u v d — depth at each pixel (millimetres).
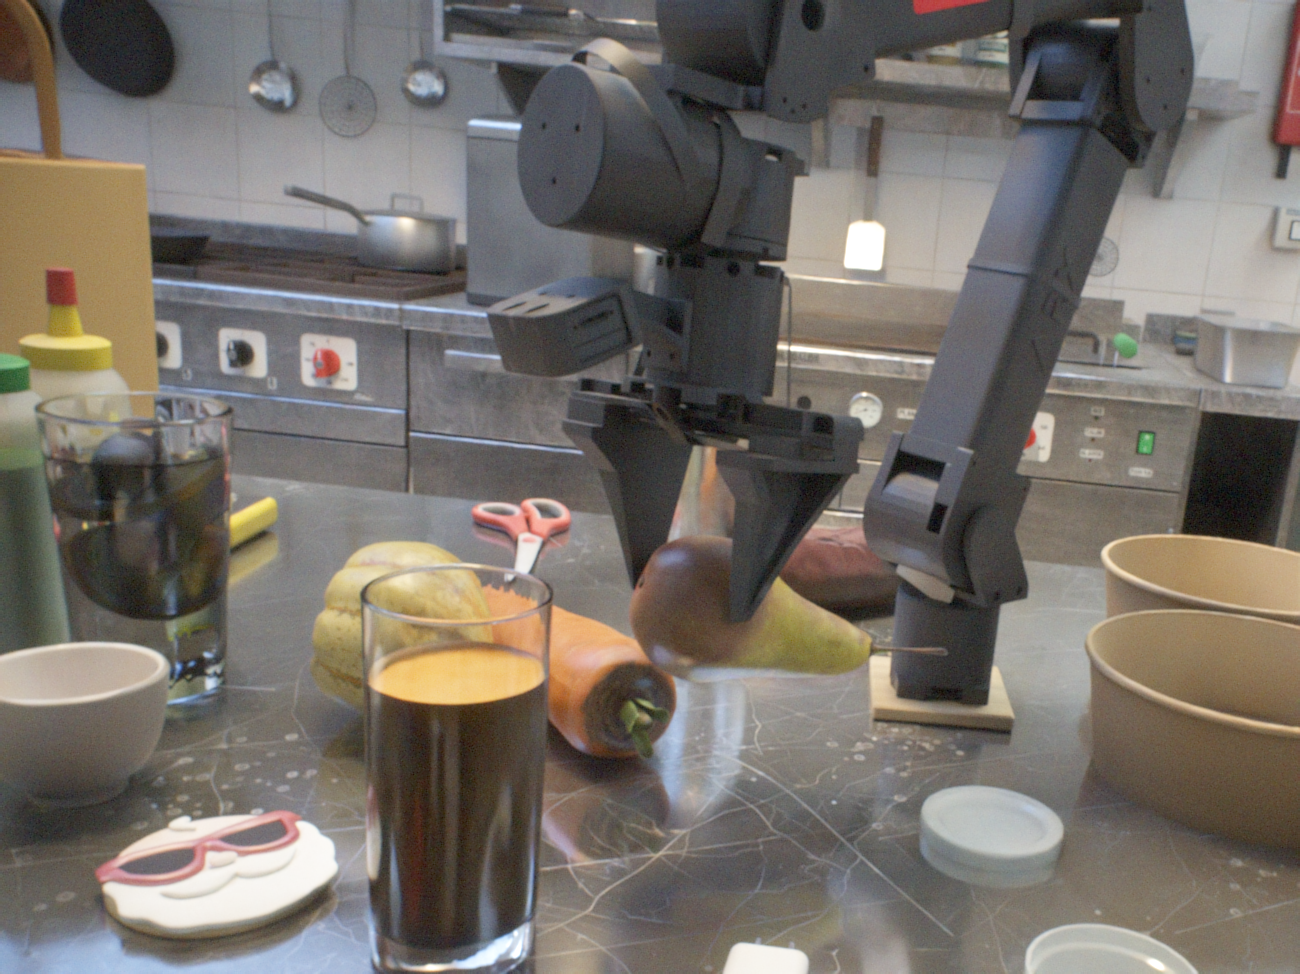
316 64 2906
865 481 2311
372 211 2695
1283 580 927
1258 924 555
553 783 620
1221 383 2262
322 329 2313
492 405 2328
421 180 2956
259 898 489
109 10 2822
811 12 547
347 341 2315
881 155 2861
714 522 963
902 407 2267
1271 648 758
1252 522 2482
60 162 946
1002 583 712
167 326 2334
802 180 2888
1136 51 670
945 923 532
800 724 713
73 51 2875
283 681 708
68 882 506
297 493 1083
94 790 558
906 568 737
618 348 509
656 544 617
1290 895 582
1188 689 767
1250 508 2508
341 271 2636
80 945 468
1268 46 2741
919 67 2581
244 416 2365
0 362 656
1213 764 617
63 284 731
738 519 544
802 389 2272
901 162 2861
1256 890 583
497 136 2276
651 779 633
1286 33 2732
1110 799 658
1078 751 713
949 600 726
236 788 589
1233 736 607
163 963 462
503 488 2369
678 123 500
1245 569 940
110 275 1012
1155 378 2255
